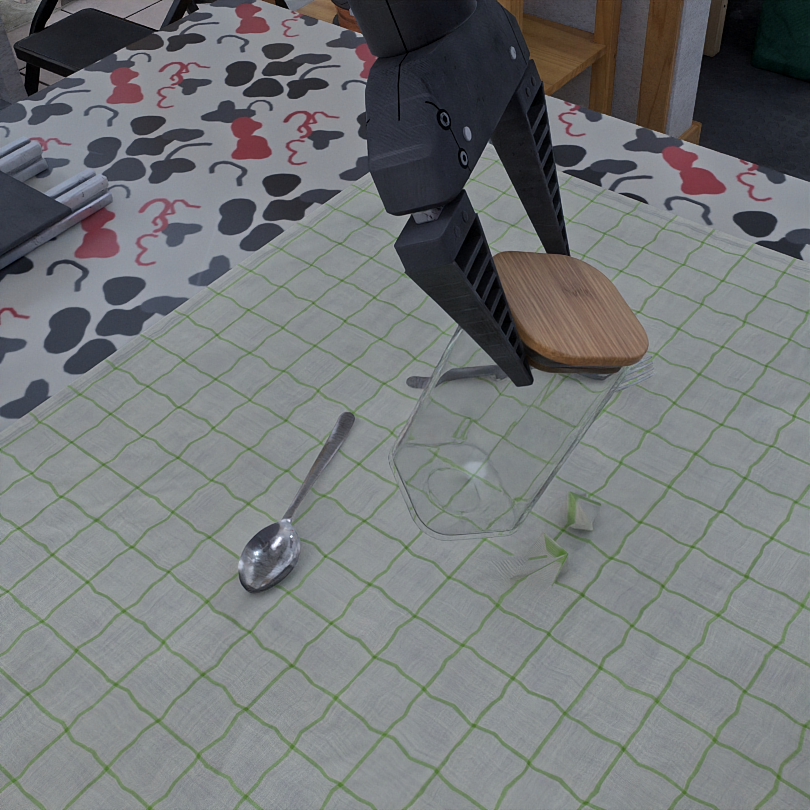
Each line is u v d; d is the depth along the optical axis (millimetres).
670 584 696
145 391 856
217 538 744
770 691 637
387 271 951
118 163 1108
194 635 688
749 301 894
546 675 653
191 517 759
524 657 663
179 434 819
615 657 659
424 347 875
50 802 612
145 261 983
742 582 694
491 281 442
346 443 802
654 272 929
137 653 680
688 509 739
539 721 631
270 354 879
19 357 895
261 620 693
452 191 403
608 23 2090
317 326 902
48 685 667
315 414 826
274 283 947
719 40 2699
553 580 696
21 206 995
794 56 2584
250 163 1094
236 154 1108
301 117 1155
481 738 626
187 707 651
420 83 399
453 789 604
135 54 1285
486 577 707
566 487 756
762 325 871
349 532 741
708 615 677
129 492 779
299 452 798
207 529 750
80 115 1185
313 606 699
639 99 2203
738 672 647
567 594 694
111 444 815
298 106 1173
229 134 1138
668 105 2179
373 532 740
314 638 681
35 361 891
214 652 678
